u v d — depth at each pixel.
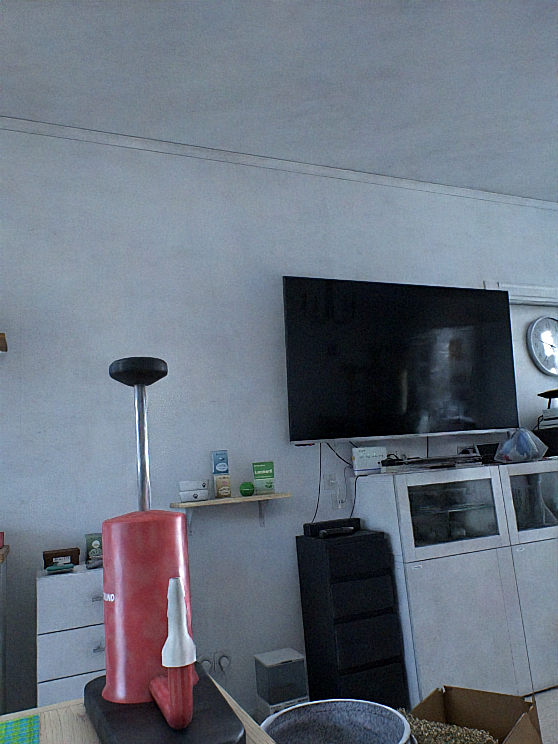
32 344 2.463
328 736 1.578
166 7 2.072
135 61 2.319
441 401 3.081
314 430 2.764
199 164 2.962
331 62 2.421
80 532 2.384
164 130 2.782
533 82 2.665
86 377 2.523
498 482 2.739
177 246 2.820
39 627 1.910
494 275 3.624
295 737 1.561
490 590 2.594
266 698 2.363
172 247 2.809
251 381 2.825
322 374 2.810
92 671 1.955
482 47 2.411
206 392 2.723
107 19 2.102
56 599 1.947
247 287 2.924
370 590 2.451
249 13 2.131
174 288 2.769
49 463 2.393
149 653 0.503
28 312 2.484
